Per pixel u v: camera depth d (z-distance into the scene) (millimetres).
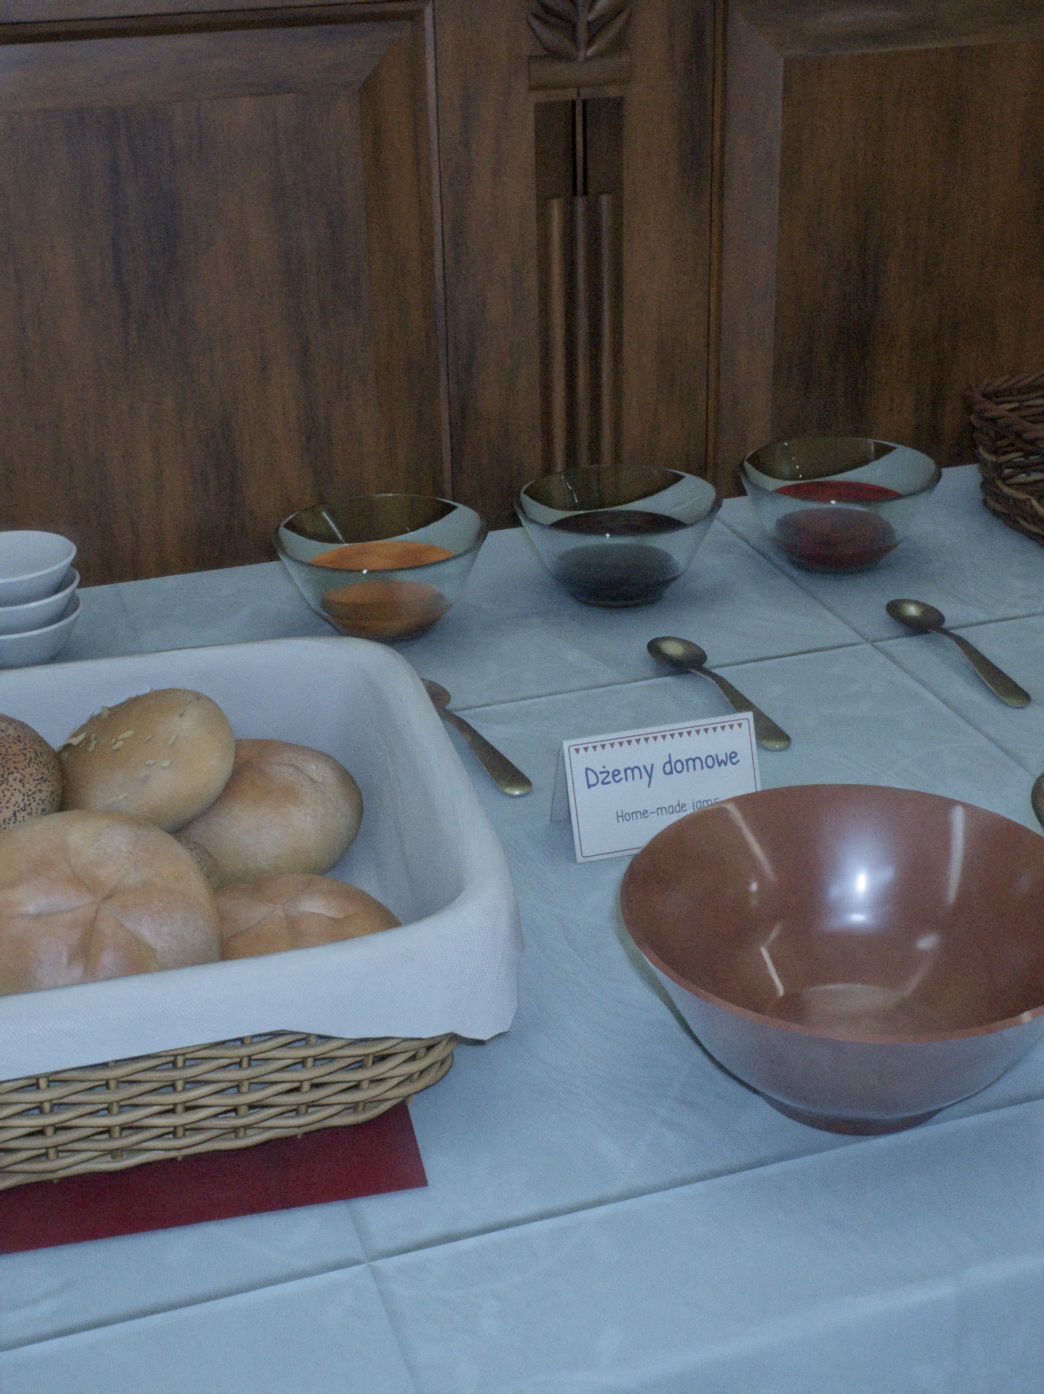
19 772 744
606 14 1138
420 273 1188
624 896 677
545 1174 659
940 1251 620
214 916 677
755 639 1060
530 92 1154
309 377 1186
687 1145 671
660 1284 610
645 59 1168
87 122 1084
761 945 735
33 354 1127
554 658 1044
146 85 1088
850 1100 634
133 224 1115
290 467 1206
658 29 1163
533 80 1149
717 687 984
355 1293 610
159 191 1112
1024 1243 623
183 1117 654
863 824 744
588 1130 680
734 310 1264
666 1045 724
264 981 623
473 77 1140
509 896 667
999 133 1266
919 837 738
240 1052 643
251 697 860
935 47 1227
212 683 855
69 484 1166
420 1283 613
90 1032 612
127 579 1202
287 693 860
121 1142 653
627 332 1238
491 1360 582
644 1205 644
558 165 1178
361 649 852
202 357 1160
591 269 1213
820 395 1304
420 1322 597
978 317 1318
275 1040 647
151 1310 605
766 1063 632
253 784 793
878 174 1251
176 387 1162
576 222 1193
